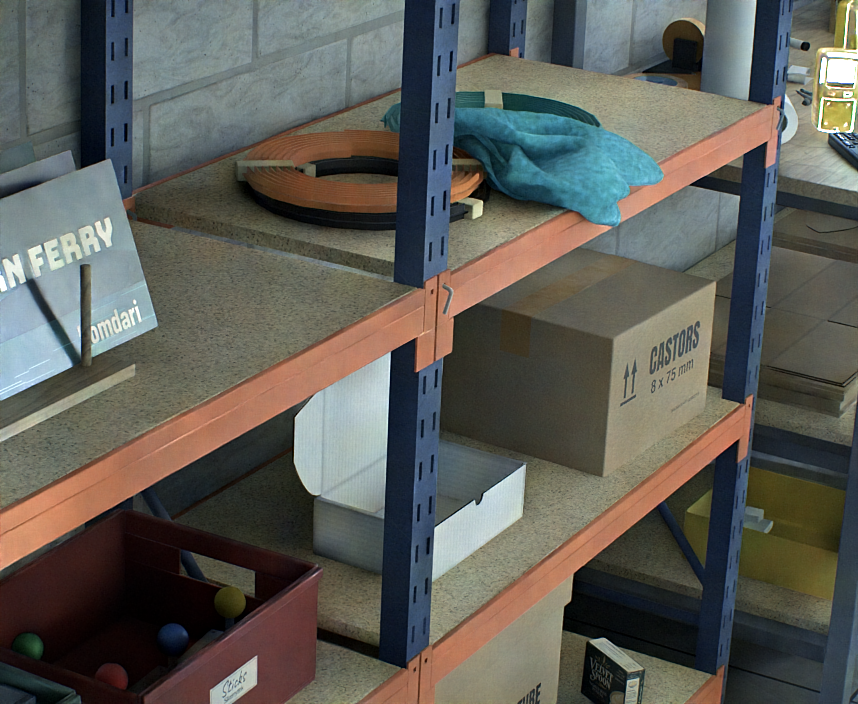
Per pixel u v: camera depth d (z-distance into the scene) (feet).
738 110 10.386
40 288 6.956
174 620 8.608
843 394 11.809
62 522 6.390
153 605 8.637
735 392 11.049
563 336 10.065
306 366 7.368
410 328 7.920
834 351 12.252
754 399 11.163
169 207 8.694
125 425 6.738
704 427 10.743
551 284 10.534
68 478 6.376
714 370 12.179
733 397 11.063
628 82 10.767
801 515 13.123
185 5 8.991
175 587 8.556
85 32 8.408
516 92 10.499
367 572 9.204
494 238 8.503
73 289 7.078
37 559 8.157
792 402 11.986
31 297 6.919
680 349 10.522
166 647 7.845
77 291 7.092
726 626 11.546
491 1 11.121
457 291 8.164
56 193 7.065
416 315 7.937
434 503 8.397
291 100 9.822
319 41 9.919
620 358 10.018
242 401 7.079
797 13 14.675
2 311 6.808
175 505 9.713
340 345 7.528
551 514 9.785
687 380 10.671
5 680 7.022
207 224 8.592
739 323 10.932
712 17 11.242
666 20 13.061
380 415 9.561
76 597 8.398
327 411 9.172
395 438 8.209
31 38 8.211
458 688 9.207
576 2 11.610
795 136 11.876
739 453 11.104
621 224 13.114
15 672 6.995
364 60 10.274
